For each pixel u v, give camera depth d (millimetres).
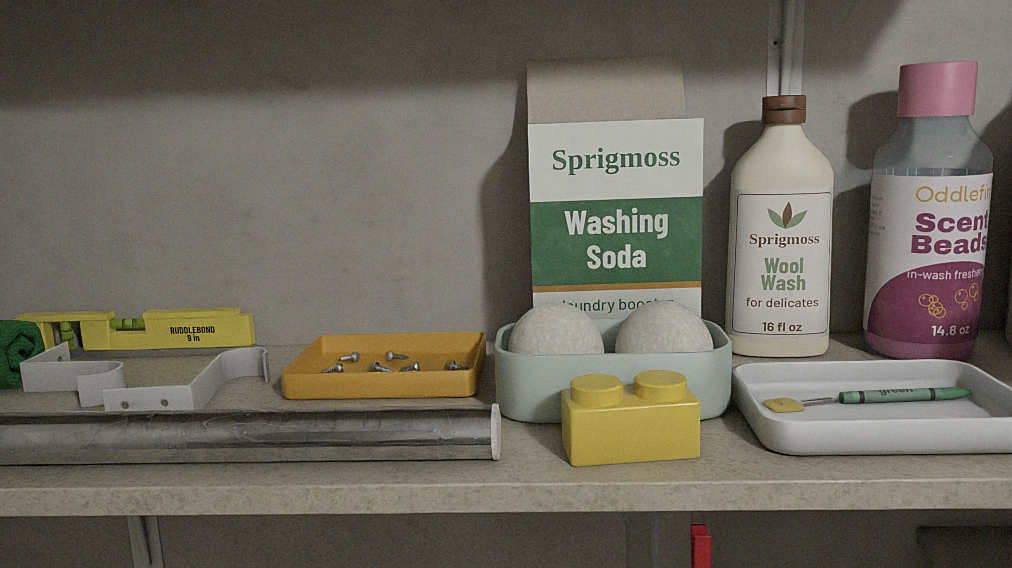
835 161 697
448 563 778
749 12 675
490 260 731
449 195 720
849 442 466
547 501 454
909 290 618
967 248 603
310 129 714
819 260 637
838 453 469
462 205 722
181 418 487
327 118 711
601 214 620
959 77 591
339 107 709
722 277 724
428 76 699
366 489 458
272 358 712
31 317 726
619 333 565
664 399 470
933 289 610
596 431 467
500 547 771
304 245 737
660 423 469
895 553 772
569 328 545
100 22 704
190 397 569
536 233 624
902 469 452
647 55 686
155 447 482
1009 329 665
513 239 726
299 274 743
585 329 550
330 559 784
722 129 696
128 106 718
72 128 725
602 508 453
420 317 746
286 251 739
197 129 719
